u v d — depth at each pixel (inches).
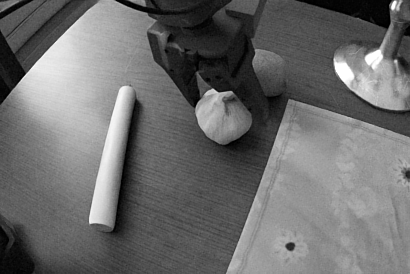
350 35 15.54
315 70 13.90
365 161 11.05
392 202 10.02
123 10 17.35
